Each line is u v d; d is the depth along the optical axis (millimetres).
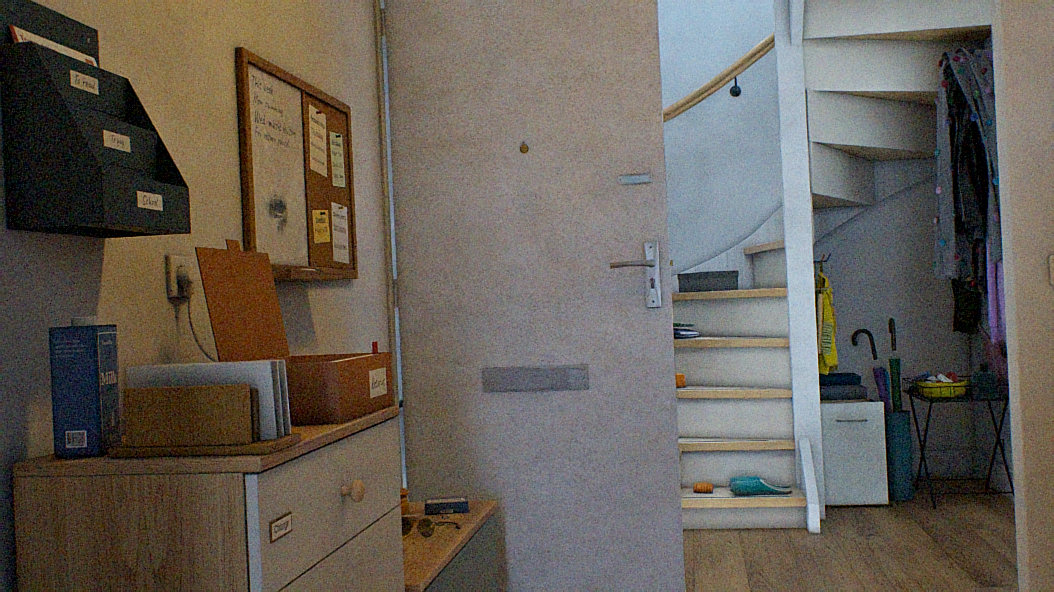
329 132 2856
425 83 3401
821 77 4701
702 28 5755
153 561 1421
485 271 3368
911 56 4813
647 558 3279
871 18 4632
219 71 2220
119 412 1541
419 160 3406
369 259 3204
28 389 1533
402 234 3418
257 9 2437
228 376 1471
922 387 4769
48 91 1488
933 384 4803
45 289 1584
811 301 4664
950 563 3835
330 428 1701
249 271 1993
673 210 5785
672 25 5782
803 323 4670
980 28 4649
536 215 3338
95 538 1435
